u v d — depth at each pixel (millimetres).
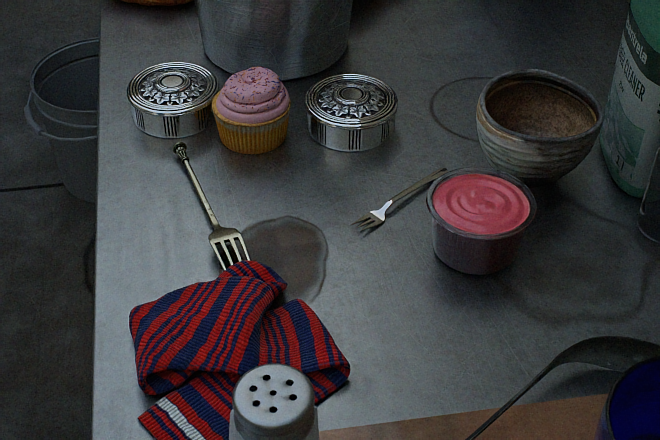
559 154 686
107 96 829
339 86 786
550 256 683
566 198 730
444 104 822
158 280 664
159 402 581
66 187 2056
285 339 613
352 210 719
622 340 595
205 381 594
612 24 921
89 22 2580
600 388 596
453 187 674
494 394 592
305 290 657
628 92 700
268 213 717
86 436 1593
